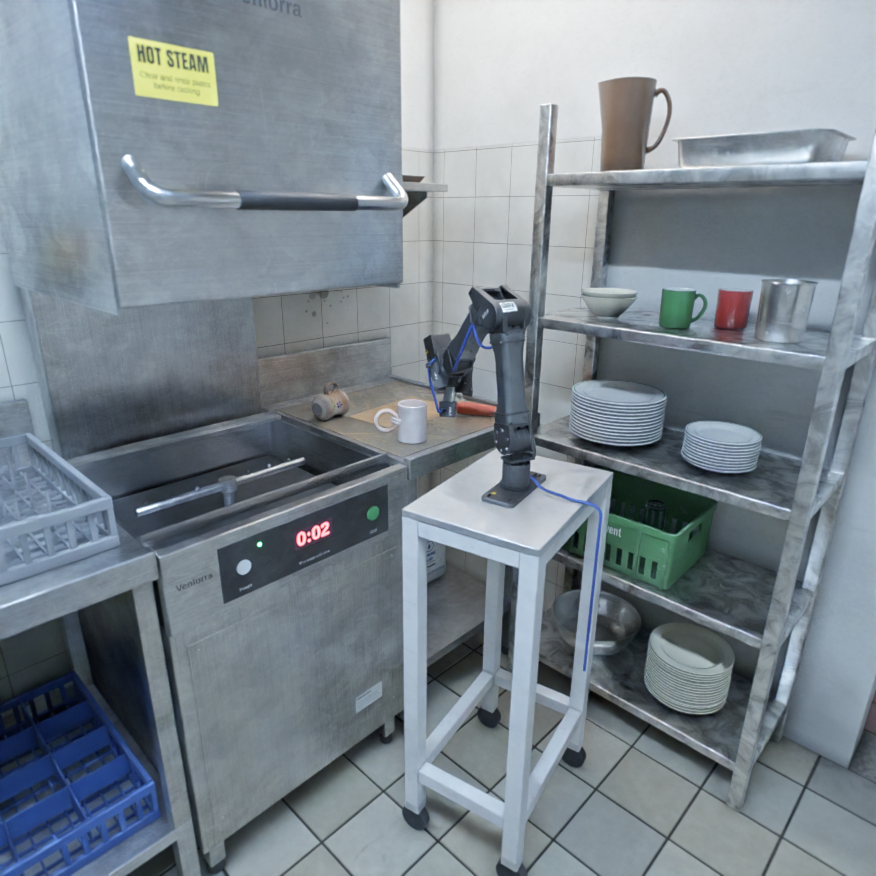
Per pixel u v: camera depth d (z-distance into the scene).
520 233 2.095
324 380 2.137
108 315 1.535
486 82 2.051
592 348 1.963
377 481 1.476
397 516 1.557
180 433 1.711
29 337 1.488
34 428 1.553
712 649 1.806
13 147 1.152
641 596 1.682
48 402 1.507
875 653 1.643
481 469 1.483
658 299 1.823
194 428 1.769
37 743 1.491
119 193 0.938
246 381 1.852
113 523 1.131
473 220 2.219
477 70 2.064
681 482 1.525
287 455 1.910
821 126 1.456
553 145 1.570
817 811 1.634
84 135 0.914
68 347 1.488
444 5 2.094
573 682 1.662
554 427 1.882
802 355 1.276
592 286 1.912
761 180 1.264
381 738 1.827
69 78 0.903
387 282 1.358
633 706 1.789
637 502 1.978
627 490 1.993
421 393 2.144
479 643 2.262
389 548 1.582
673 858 1.510
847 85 1.405
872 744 1.843
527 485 1.354
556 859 1.505
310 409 1.957
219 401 1.804
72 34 0.861
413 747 1.474
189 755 1.289
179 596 1.169
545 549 1.156
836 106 1.428
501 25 1.965
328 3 1.105
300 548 1.351
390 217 1.320
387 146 1.271
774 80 1.499
